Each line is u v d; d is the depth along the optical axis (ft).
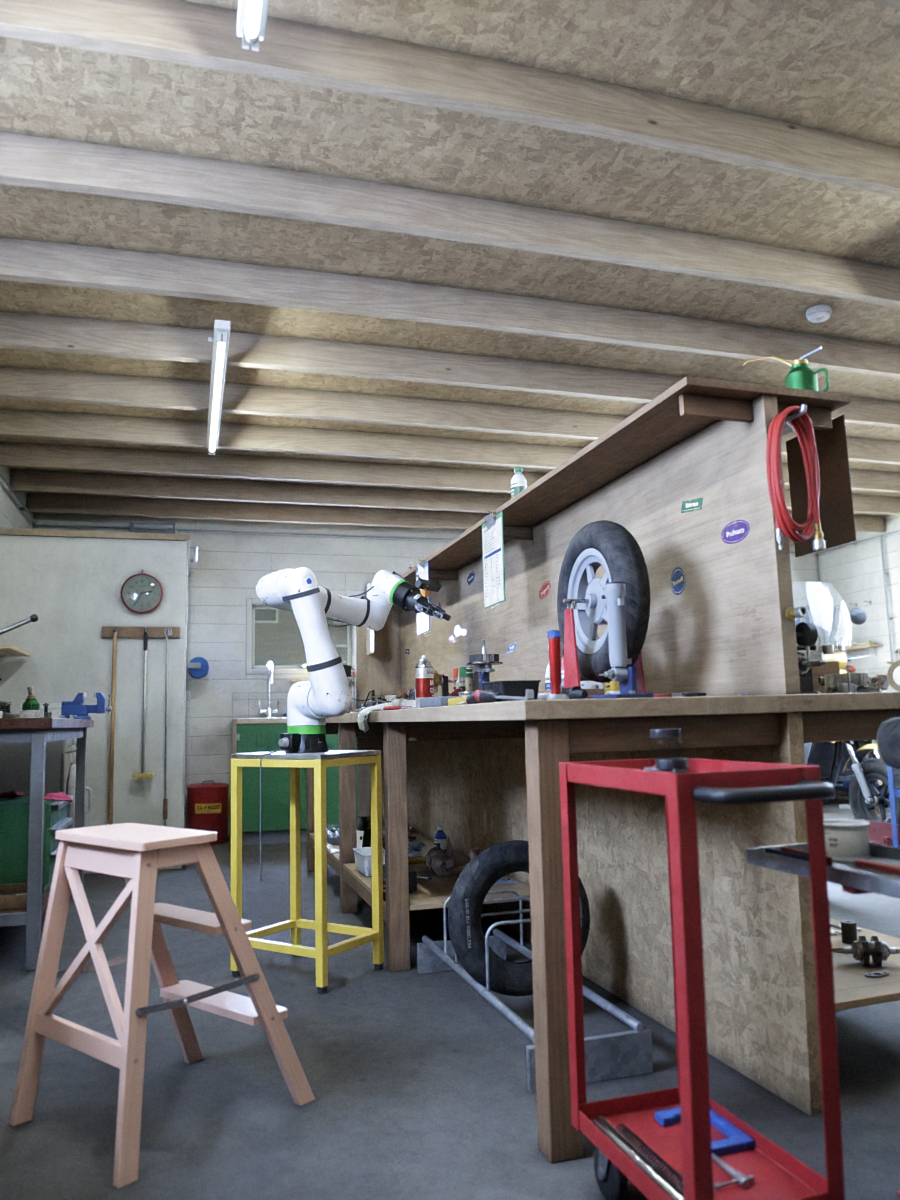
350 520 22.948
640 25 7.017
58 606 17.328
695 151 7.956
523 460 17.983
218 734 22.255
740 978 6.828
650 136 7.737
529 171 8.966
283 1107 6.387
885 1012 8.004
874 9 6.837
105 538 17.769
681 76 7.611
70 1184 5.275
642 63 7.449
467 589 13.863
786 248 10.557
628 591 6.993
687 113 7.889
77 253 10.070
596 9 6.844
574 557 7.901
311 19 6.880
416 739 10.390
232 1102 6.481
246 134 8.262
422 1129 5.998
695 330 12.409
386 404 15.167
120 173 8.326
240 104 7.843
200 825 20.693
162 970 7.071
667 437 7.732
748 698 6.260
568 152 8.666
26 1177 5.353
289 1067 6.406
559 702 5.837
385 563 24.152
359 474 19.022
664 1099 5.280
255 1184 5.283
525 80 7.431
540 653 10.931
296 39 6.864
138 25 6.502
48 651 17.158
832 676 7.438
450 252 10.532
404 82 7.088
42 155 8.133
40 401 14.956
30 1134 5.946
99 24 6.415
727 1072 6.808
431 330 12.668
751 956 6.702
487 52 7.294
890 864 4.733
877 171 8.479
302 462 18.696
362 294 11.022
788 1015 6.258
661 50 7.297
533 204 9.562
